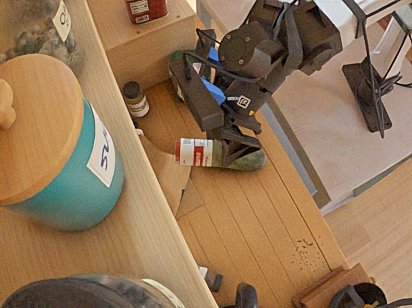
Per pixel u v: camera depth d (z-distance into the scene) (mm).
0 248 220
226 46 401
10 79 159
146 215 231
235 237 651
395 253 1449
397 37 502
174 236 225
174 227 228
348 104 748
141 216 231
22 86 156
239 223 663
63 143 142
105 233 226
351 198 1370
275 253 636
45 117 148
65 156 144
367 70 635
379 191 1587
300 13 406
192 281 212
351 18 375
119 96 272
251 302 415
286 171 704
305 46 401
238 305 537
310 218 661
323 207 718
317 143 710
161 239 224
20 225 228
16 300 92
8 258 217
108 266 217
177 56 711
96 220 218
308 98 756
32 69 160
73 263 217
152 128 751
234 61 393
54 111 149
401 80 778
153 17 625
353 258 1457
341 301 493
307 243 641
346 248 1480
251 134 740
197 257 637
